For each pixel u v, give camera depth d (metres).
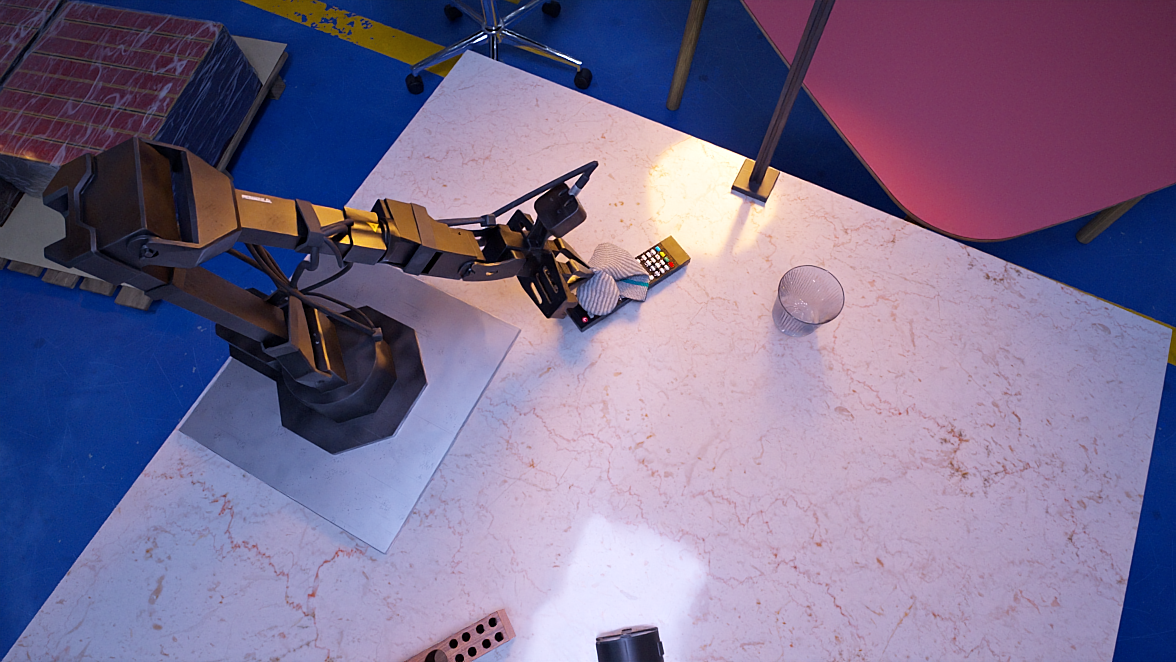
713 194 0.971
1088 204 0.984
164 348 1.731
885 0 1.161
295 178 1.940
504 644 0.738
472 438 0.833
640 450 0.823
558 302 0.719
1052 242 1.802
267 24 2.197
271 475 0.809
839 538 0.776
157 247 0.436
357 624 0.749
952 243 0.930
